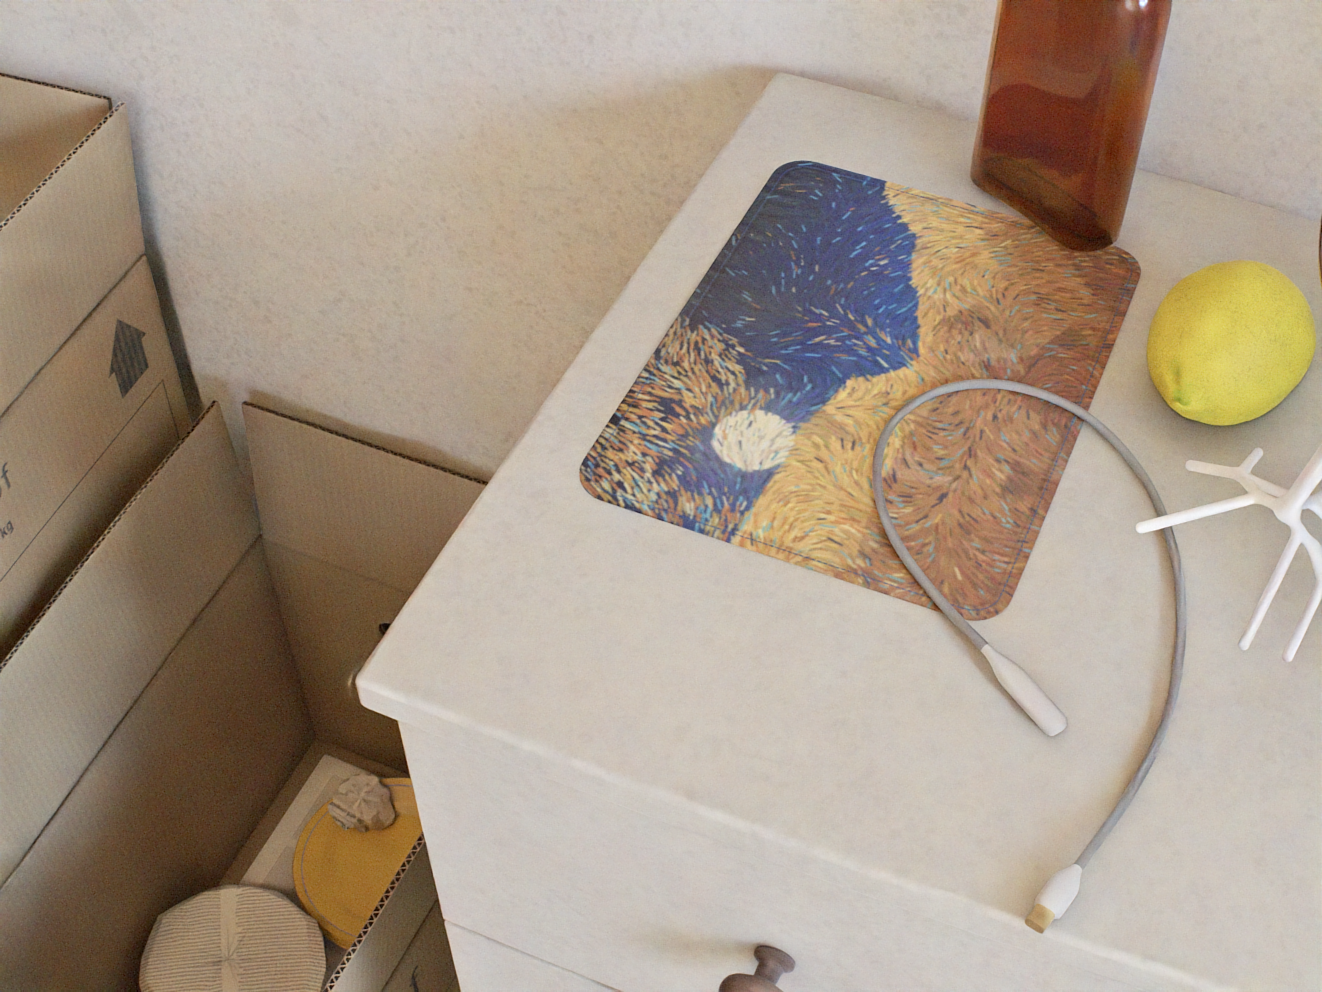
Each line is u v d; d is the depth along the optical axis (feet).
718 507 2.732
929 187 3.236
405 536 5.084
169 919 5.400
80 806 4.835
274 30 4.042
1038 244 3.126
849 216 3.175
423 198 4.242
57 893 4.836
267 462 5.137
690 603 2.618
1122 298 3.034
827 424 2.842
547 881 2.822
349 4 3.891
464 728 2.496
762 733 2.469
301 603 5.557
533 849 2.762
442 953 4.716
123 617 4.819
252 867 5.819
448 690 2.520
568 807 2.618
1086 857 2.299
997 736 2.459
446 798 2.762
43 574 4.618
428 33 3.860
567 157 3.959
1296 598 2.608
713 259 3.108
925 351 2.949
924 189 3.232
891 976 2.587
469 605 2.619
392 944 4.259
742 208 3.198
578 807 2.605
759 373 2.918
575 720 2.486
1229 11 3.026
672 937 2.783
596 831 2.635
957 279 3.065
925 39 3.352
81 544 4.754
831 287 3.052
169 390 4.958
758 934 2.659
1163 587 2.626
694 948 2.779
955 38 3.322
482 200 4.166
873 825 2.370
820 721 2.481
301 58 4.072
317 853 5.738
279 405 5.094
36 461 4.446
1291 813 2.363
